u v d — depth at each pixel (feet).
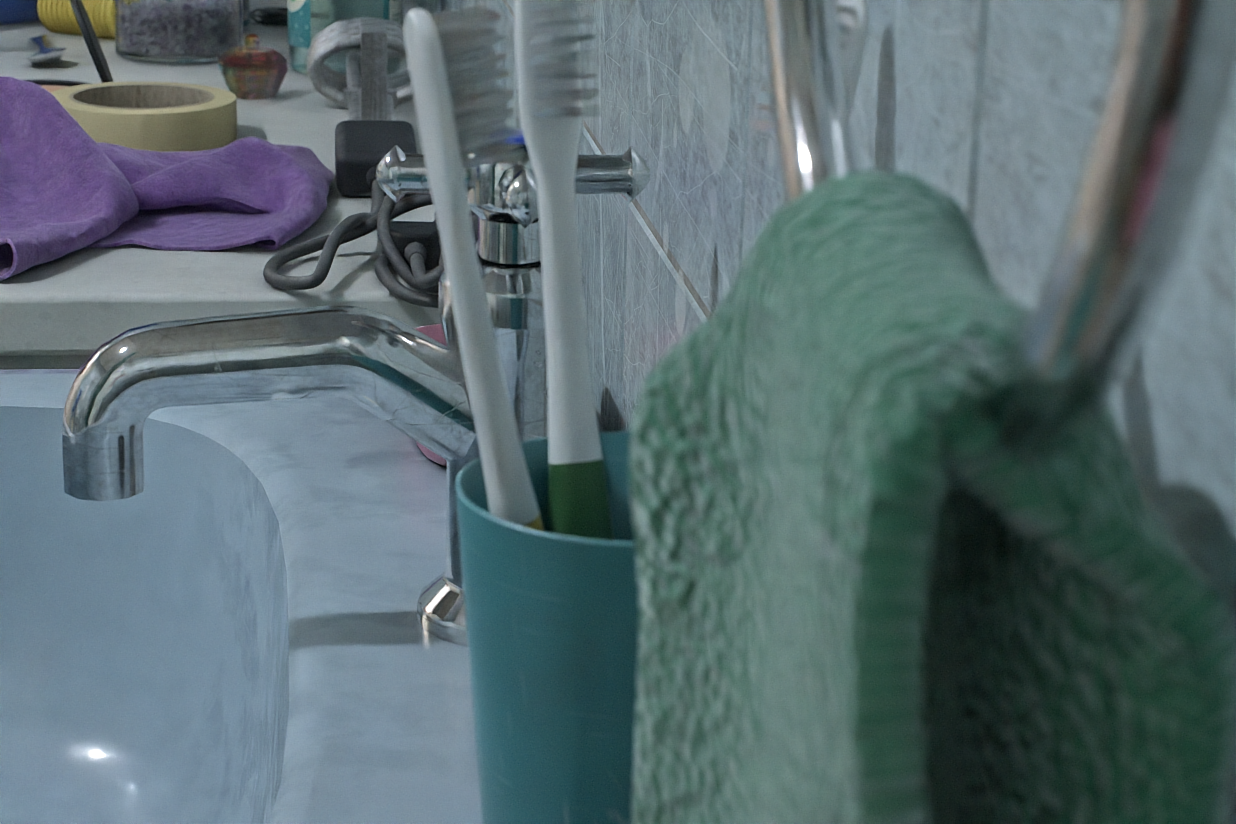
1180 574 0.784
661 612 1.067
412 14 1.395
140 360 2.079
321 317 2.103
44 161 3.916
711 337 1.018
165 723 2.796
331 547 2.377
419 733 1.977
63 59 5.456
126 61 5.455
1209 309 1.006
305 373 2.095
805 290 0.915
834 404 0.785
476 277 1.446
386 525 2.441
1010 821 0.872
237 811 2.587
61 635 2.854
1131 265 0.658
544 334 2.091
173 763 2.767
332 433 2.719
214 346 2.084
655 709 1.081
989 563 0.878
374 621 2.200
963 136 1.364
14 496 2.839
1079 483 0.772
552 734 1.500
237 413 2.779
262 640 2.550
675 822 1.076
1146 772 0.811
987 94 1.317
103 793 2.778
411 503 2.505
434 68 1.390
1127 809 0.818
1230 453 0.985
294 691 2.071
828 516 0.783
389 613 2.220
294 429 2.729
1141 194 0.642
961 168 1.368
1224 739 0.800
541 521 1.638
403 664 2.110
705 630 1.041
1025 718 0.853
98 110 4.453
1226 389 0.989
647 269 2.532
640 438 1.047
